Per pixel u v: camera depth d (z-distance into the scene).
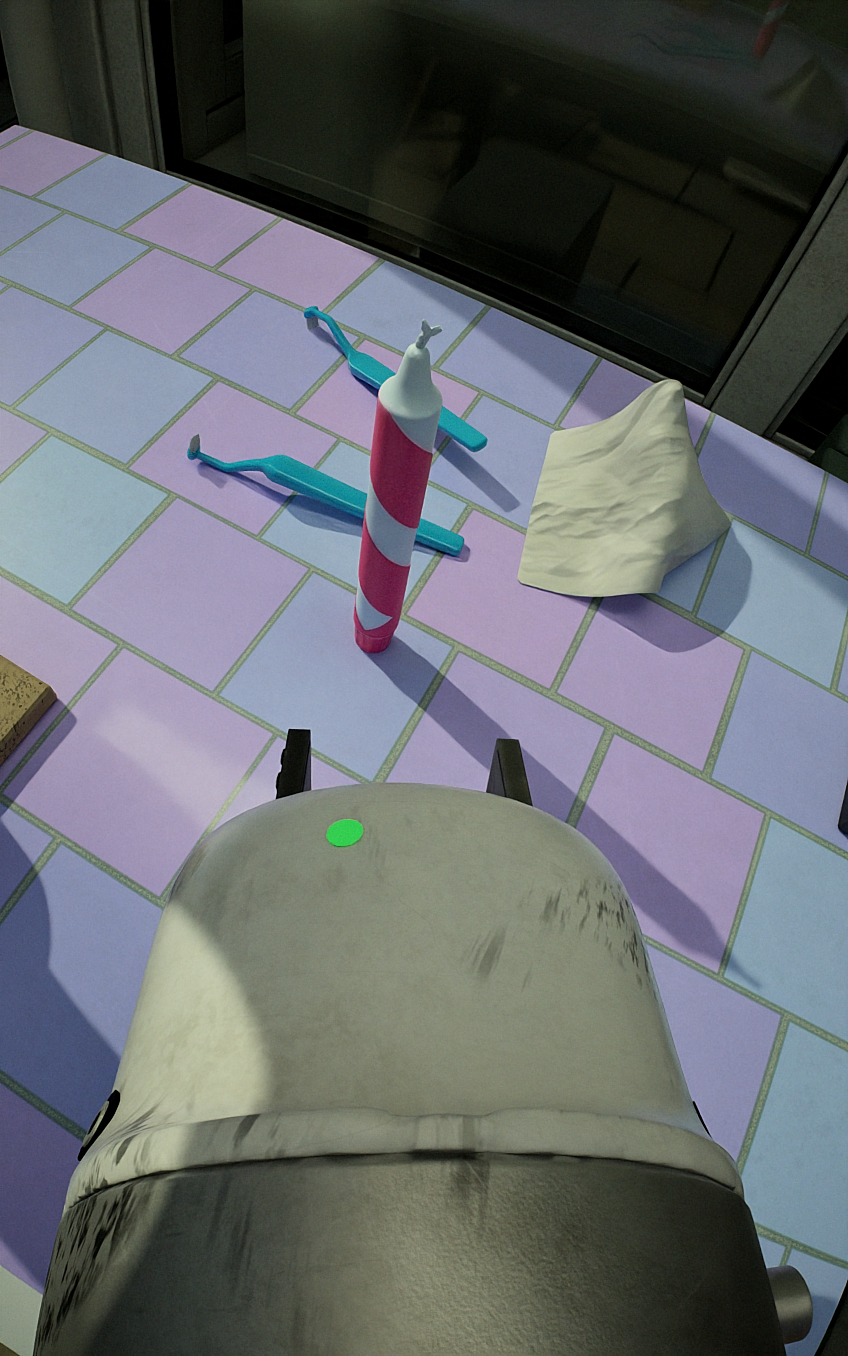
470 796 0.103
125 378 0.426
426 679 0.359
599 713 0.364
